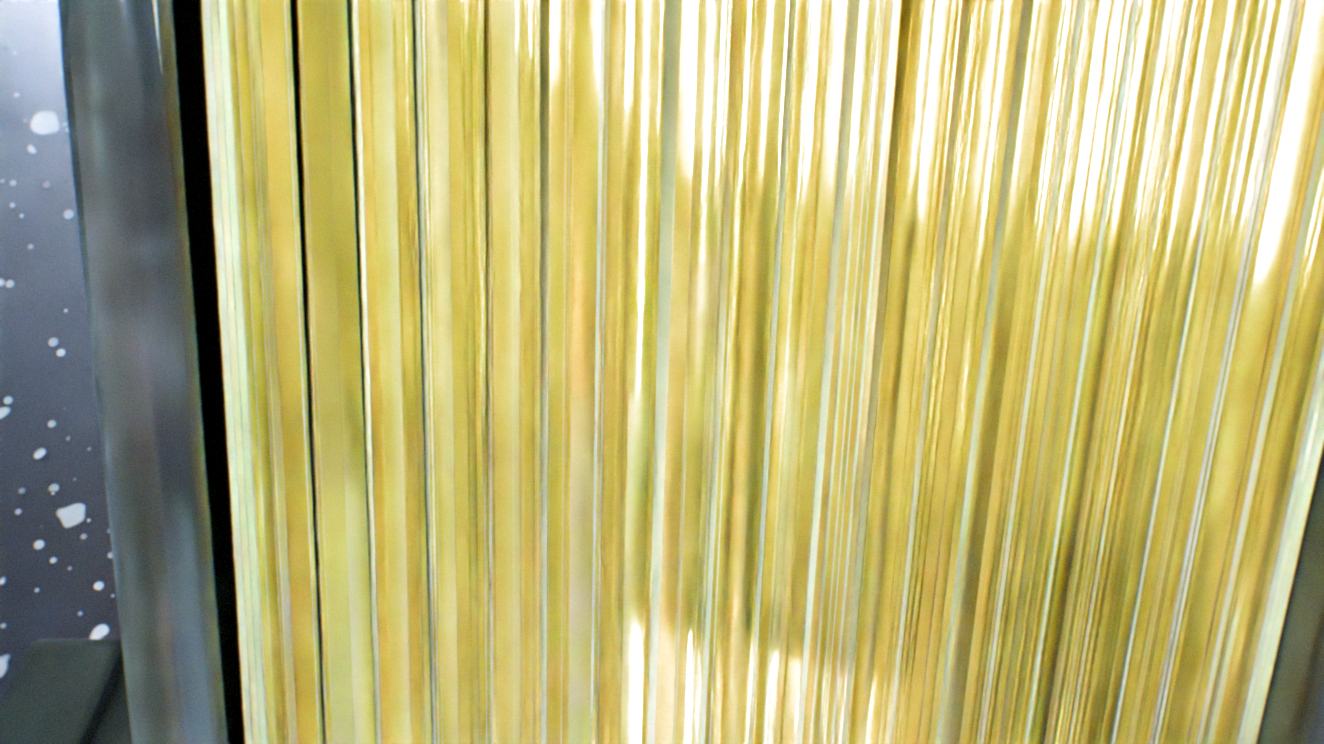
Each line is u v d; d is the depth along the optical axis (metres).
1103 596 0.095
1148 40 0.081
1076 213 0.084
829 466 0.088
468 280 0.080
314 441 0.084
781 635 0.093
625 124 0.078
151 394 0.075
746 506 0.088
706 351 0.084
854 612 0.093
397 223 0.078
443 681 0.090
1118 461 0.091
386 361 0.081
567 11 0.075
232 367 0.080
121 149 0.070
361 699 0.090
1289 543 0.096
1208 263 0.087
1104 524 0.093
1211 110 0.083
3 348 0.384
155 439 0.076
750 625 0.092
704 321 0.083
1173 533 0.094
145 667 0.082
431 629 0.089
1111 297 0.087
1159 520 0.094
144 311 0.073
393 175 0.077
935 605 0.094
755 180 0.080
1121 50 0.081
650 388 0.084
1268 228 0.086
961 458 0.089
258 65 0.074
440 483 0.085
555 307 0.081
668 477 0.087
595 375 0.083
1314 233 0.087
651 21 0.076
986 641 0.095
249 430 0.082
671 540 0.089
